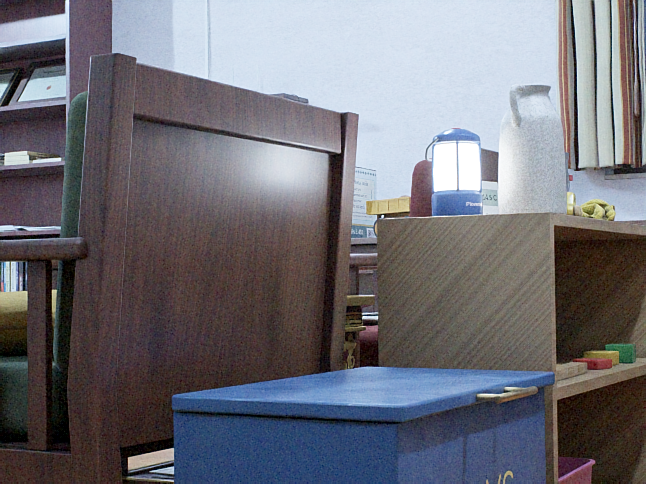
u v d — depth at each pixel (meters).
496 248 2.075
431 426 1.556
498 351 2.069
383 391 1.635
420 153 5.280
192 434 1.614
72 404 1.640
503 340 2.065
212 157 1.874
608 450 2.815
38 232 5.913
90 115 1.637
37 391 1.696
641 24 4.685
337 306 2.216
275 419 1.551
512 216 2.062
